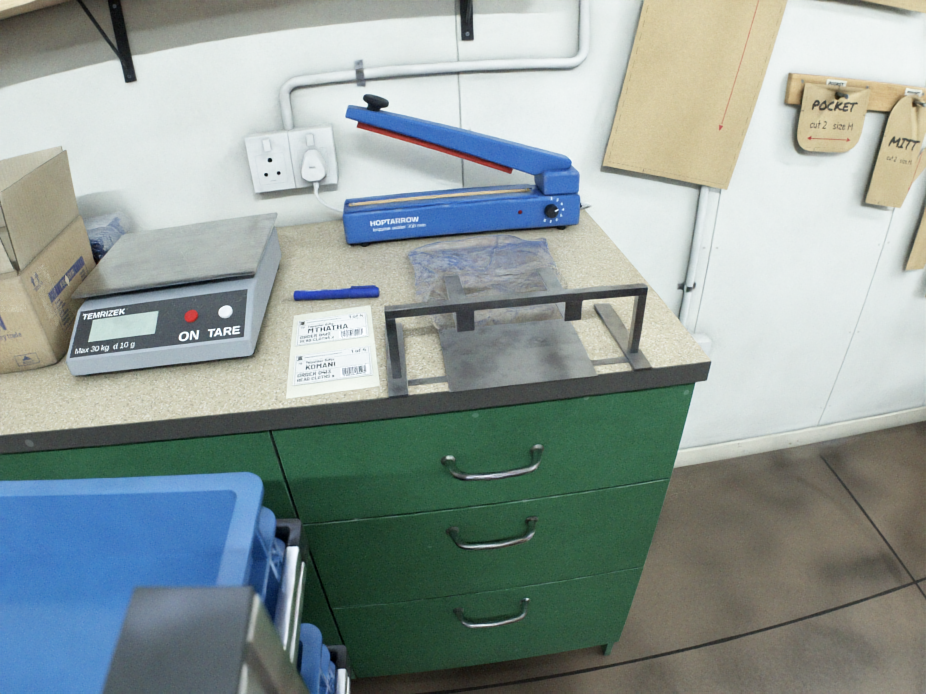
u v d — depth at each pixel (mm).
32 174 747
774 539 1538
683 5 1004
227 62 1012
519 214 1091
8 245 922
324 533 894
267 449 781
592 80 1111
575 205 1092
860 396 1752
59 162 826
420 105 1109
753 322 1515
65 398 753
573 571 1033
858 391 1736
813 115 1154
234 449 775
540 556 992
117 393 757
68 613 336
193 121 1067
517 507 907
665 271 1392
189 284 841
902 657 1180
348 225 1066
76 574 363
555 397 756
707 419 1709
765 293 1463
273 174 1113
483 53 1062
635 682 1245
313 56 1029
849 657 1211
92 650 315
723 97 1120
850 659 1206
